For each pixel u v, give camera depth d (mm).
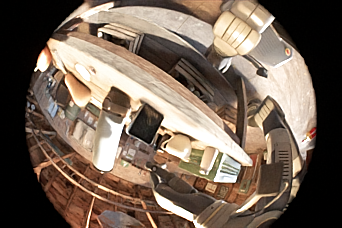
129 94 218
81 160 1930
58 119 1541
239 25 52
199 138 303
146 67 261
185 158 304
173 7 337
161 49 599
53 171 608
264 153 1602
